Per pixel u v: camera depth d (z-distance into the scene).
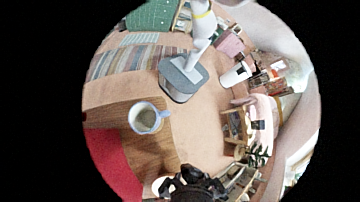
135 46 0.491
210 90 1.079
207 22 0.096
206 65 1.179
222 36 1.258
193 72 0.585
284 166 0.301
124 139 0.126
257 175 0.510
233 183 0.575
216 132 0.978
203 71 0.670
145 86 0.593
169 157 0.197
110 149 0.057
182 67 0.534
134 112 0.118
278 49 0.824
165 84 0.589
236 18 0.663
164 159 0.186
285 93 1.190
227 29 1.018
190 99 0.864
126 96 0.457
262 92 1.643
